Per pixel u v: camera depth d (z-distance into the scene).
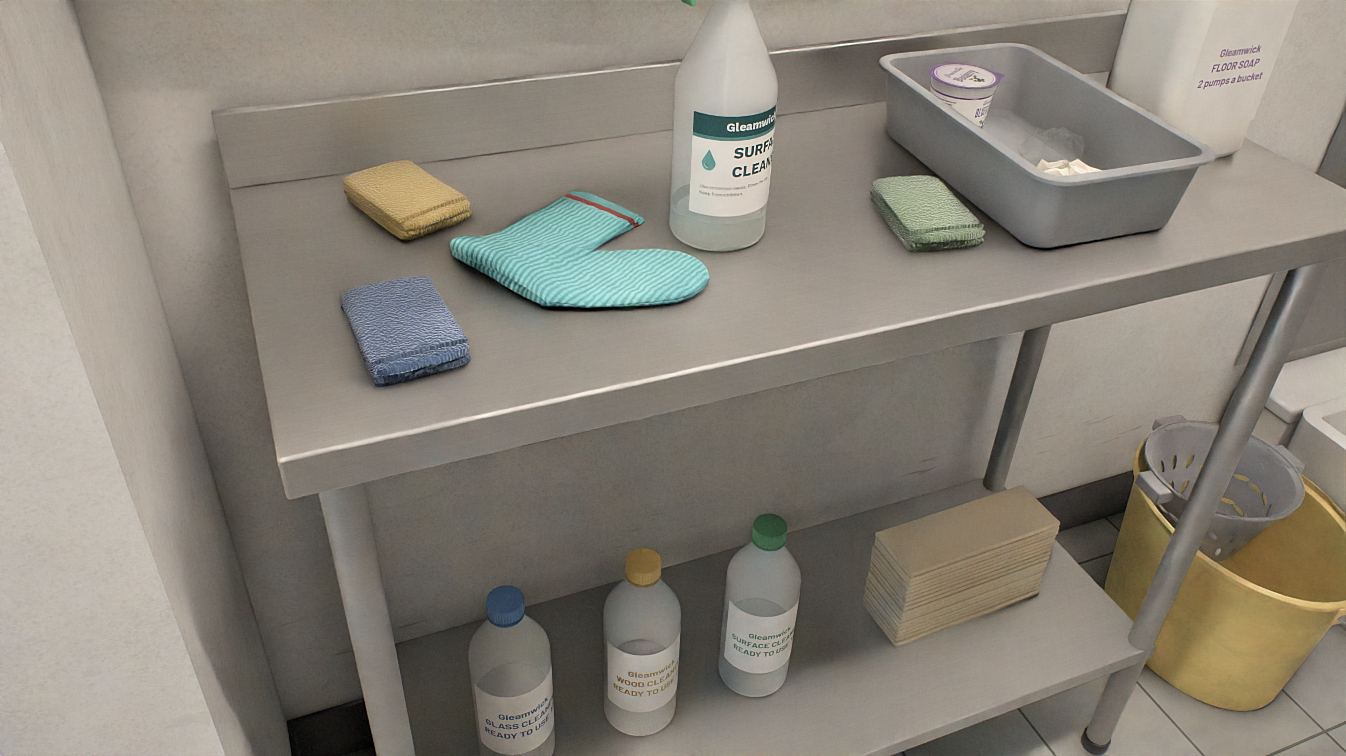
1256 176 1.055
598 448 1.332
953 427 1.592
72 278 0.582
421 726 1.245
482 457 1.266
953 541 1.335
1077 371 1.635
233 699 0.883
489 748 1.168
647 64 1.037
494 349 0.766
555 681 1.303
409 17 0.945
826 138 1.085
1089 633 1.399
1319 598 1.570
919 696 1.308
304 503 1.202
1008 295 0.855
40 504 0.595
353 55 0.945
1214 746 1.532
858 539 1.520
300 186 0.954
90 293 0.627
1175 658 1.585
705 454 1.414
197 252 0.991
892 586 1.337
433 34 0.962
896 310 0.830
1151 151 0.969
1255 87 1.040
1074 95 1.051
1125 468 1.850
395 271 0.845
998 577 1.381
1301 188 1.037
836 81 1.130
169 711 0.720
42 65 0.634
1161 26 1.003
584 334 0.786
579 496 1.366
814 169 1.026
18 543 0.603
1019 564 1.385
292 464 0.667
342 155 0.966
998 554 1.348
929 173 1.029
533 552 1.392
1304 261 0.977
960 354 1.503
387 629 0.824
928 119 1.007
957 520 1.366
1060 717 1.561
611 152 1.037
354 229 0.896
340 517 0.738
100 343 0.624
